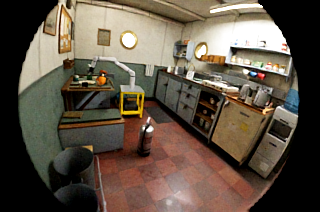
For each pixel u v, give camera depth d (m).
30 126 0.606
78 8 2.069
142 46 2.946
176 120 2.678
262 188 1.237
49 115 0.969
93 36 2.399
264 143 1.417
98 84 1.655
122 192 1.101
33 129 0.644
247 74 1.753
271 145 1.338
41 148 0.730
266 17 1.492
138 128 2.181
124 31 2.628
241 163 1.567
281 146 1.225
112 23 2.466
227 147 1.687
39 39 0.695
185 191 1.202
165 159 1.597
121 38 2.657
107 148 1.530
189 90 2.326
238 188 1.265
